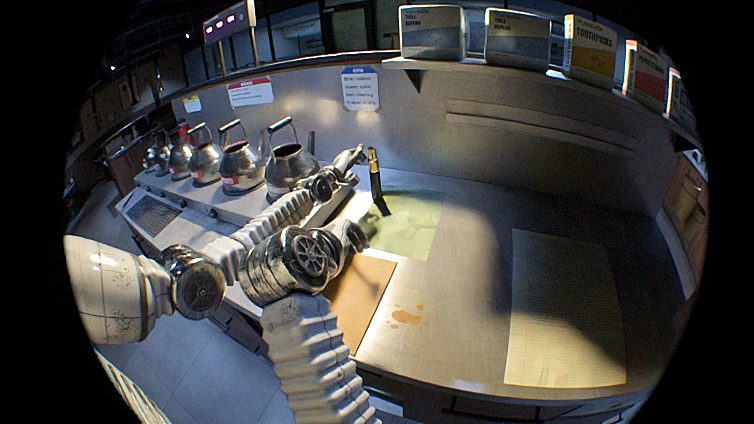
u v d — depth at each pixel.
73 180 2.877
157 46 4.403
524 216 0.688
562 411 0.382
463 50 0.516
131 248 1.908
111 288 0.142
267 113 0.991
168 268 0.252
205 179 0.814
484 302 0.483
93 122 3.322
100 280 0.130
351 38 4.500
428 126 0.800
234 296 0.515
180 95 1.123
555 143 0.669
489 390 0.338
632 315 0.370
